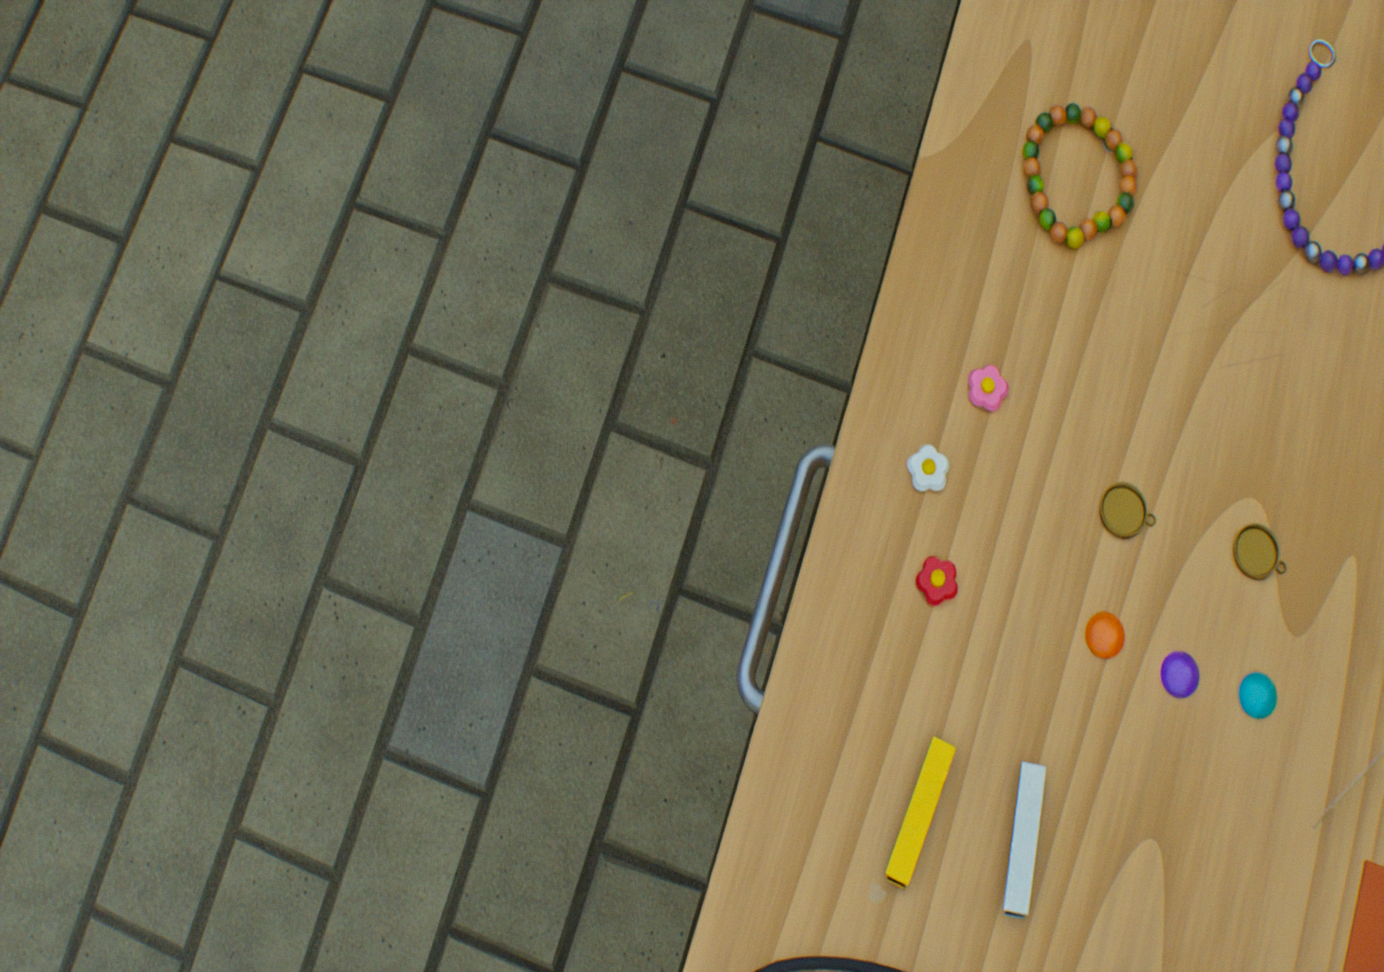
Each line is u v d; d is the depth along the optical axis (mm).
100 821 1737
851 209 1932
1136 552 1002
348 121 1970
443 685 1778
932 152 1079
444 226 1930
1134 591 995
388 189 1944
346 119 1970
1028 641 987
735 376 1875
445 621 1798
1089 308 1047
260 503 1837
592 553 1818
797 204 1940
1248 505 1010
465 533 1825
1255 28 1106
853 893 947
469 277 1911
